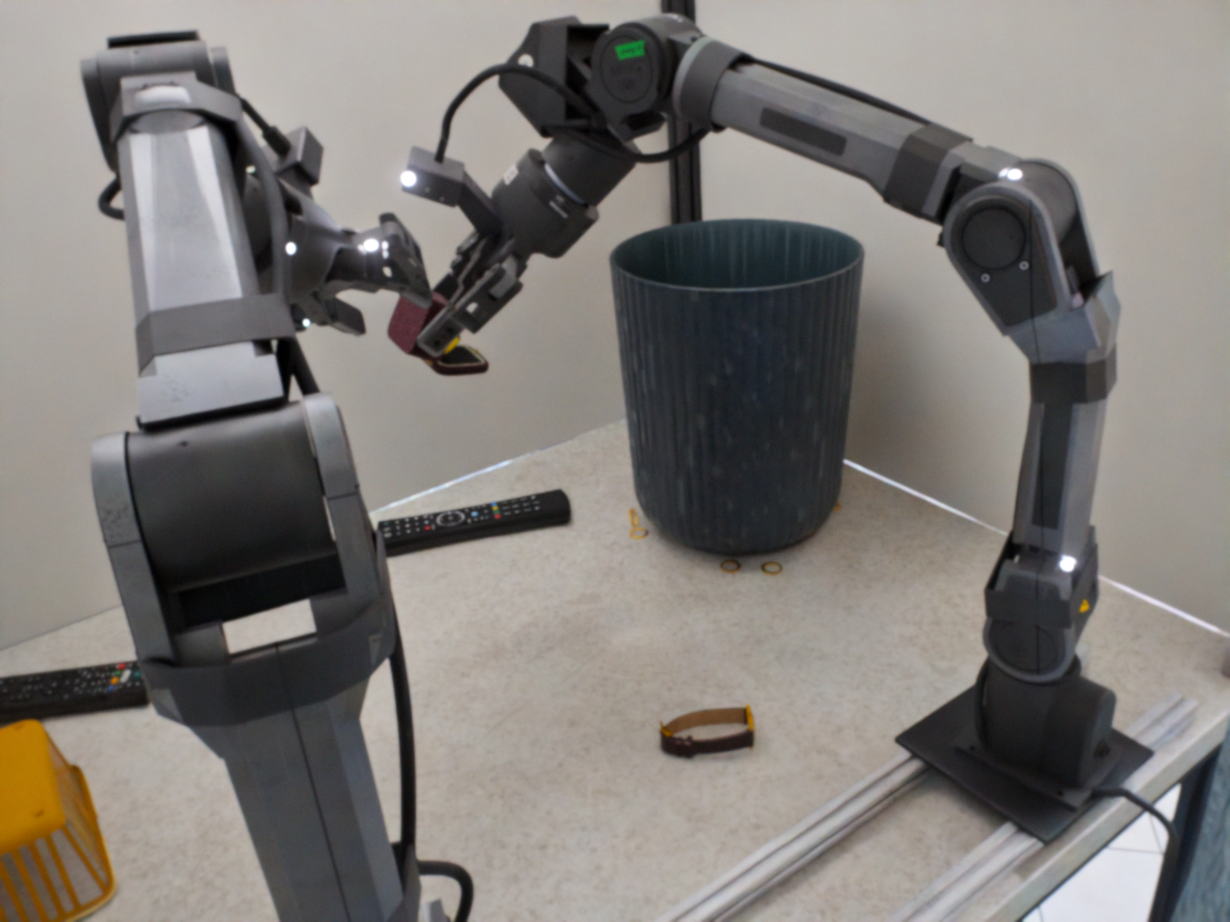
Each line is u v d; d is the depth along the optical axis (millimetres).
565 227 789
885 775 801
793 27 1133
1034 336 634
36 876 789
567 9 1179
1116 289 930
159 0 938
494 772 855
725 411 995
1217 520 924
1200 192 844
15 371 972
